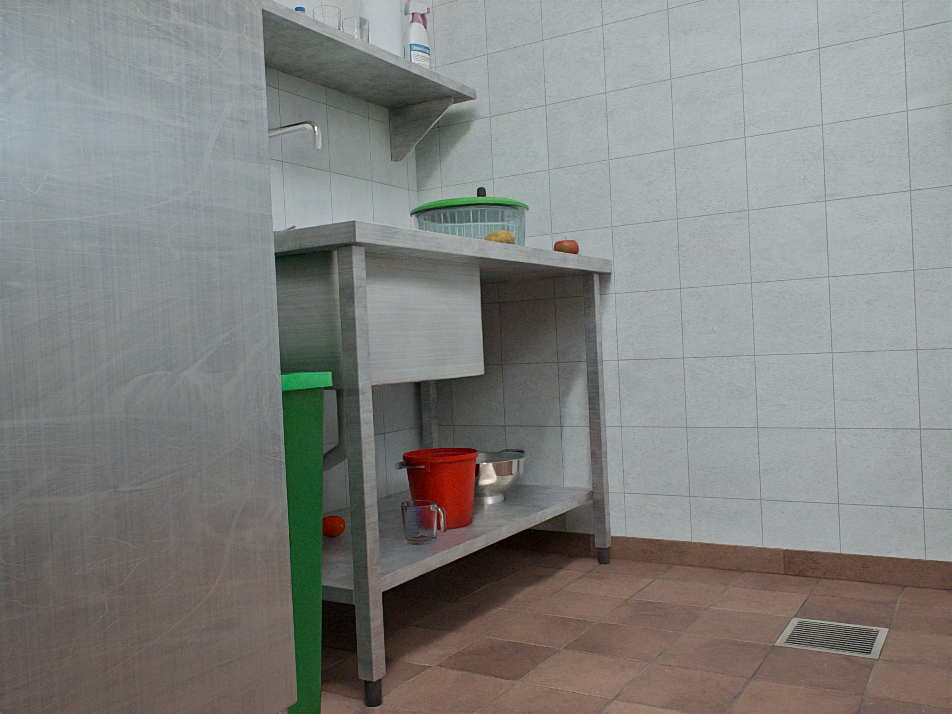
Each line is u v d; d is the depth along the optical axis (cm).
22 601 88.1
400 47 256.1
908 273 218.7
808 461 232.9
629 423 259.0
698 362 247.4
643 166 253.7
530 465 276.9
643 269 254.9
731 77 239.7
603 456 255.5
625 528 260.9
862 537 226.6
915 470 219.5
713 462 246.3
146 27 103.5
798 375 233.4
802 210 231.3
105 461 96.8
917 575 219.1
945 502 216.3
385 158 281.1
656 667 174.3
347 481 259.4
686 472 250.5
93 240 96.4
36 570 89.5
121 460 98.5
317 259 168.1
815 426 231.6
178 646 104.4
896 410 221.3
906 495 220.8
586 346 256.2
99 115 97.6
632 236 256.3
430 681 172.7
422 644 194.6
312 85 252.1
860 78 222.8
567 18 264.5
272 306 119.8
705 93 243.5
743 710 152.5
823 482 231.1
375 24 252.2
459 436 290.5
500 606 220.1
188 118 108.4
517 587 236.5
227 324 112.7
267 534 117.5
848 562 227.5
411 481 213.7
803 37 229.5
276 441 119.6
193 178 108.7
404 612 218.9
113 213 98.7
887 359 221.9
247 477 114.8
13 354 88.2
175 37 107.1
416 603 226.2
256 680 114.9
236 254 114.4
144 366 101.6
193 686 106.1
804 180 230.8
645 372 255.8
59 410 92.3
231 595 111.7
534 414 275.5
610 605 216.5
